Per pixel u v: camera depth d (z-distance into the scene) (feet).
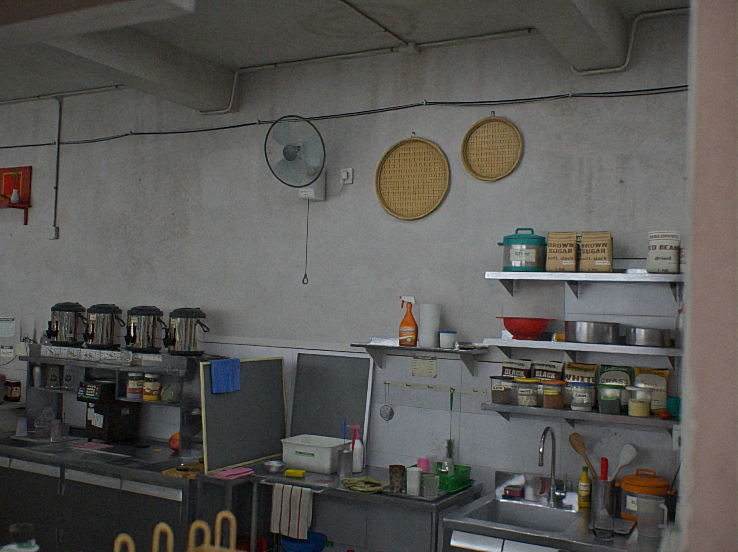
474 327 14.277
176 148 17.849
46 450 16.096
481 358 14.183
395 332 15.026
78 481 15.138
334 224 15.778
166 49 15.170
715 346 4.660
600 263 12.463
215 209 17.236
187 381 16.140
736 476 4.576
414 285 14.882
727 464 4.601
